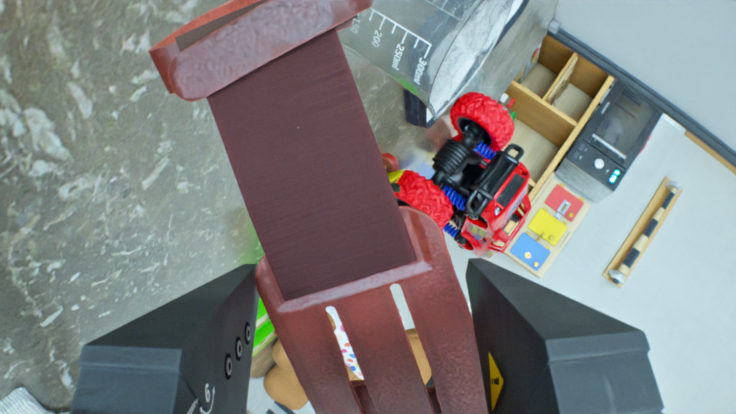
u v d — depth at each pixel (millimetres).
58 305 263
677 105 914
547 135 2660
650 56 844
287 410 2625
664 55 810
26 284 230
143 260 314
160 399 105
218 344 141
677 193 2521
